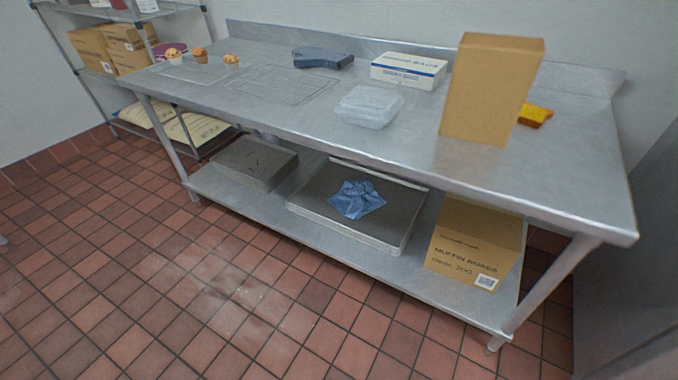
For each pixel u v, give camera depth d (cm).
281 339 134.3
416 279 128.3
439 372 122.8
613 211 67.4
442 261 123.9
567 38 106.9
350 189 158.8
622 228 63.8
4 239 170.4
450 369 123.5
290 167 181.3
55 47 217.8
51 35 208.0
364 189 157.5
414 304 144.7
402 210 150.7
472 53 74.8
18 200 209.4
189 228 185.4
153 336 137.2
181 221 190.0
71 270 165.1
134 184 219.2
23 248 177.6
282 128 99.1
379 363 125.9
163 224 188.8
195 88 125.5
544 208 68.9
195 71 134.8
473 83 79.2
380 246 136.5
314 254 168.1
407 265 133.7
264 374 124.1
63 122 235.6
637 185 111.5
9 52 199.3
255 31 169.5
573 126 94.6
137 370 126.7
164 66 140.7
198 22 194.8
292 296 149.6
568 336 132.0
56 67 221.7
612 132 91.4
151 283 157.5
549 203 69.9
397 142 90.8
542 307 141.8
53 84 223.3
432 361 125.9
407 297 147.4
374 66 123.8
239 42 172.9
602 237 66.0
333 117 103.6
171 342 134.8
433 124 98.1
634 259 97.4
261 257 167.6
